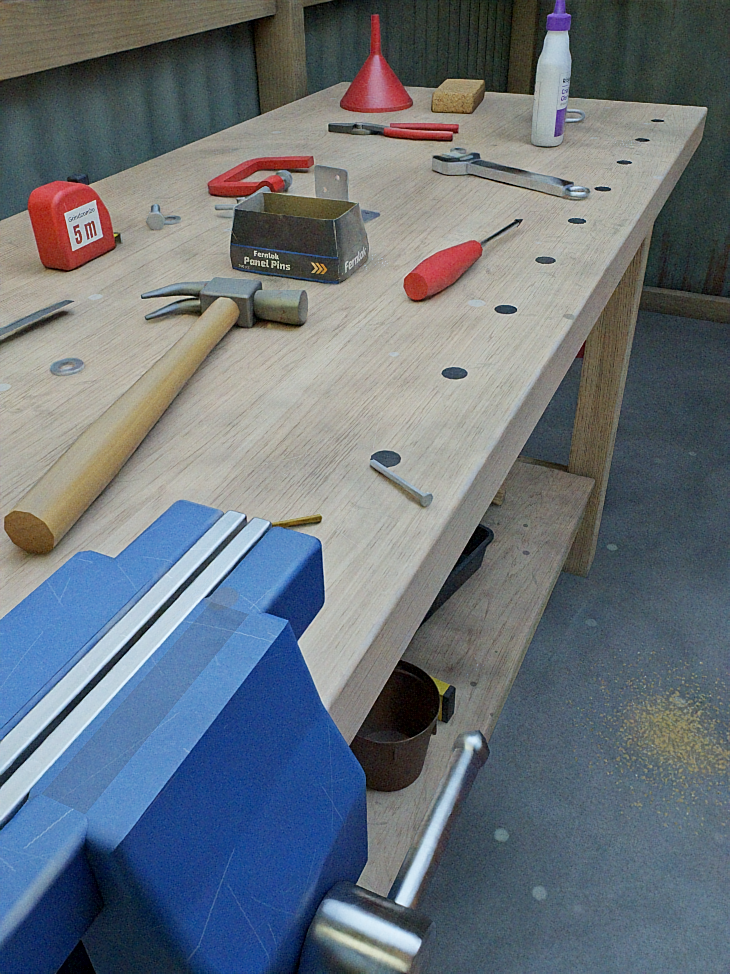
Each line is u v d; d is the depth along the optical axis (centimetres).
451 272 71.4
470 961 112.4
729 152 250.2
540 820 129.1
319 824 22.9
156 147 124.7
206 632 22.2
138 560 24.6
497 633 127.5
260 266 75.7
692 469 204.8
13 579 43.1
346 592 41.8
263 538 25.4
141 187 99.3
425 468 50.6
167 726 19.7
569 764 137.2
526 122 122.4
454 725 113.7
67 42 97.5
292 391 58.6
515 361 61.6
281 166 103.0
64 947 17.8
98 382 60.2
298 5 134.3
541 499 154.8
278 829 21.7
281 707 22.2
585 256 78.5
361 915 22.6
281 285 74.1
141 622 22.6
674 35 240.5
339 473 50.3
